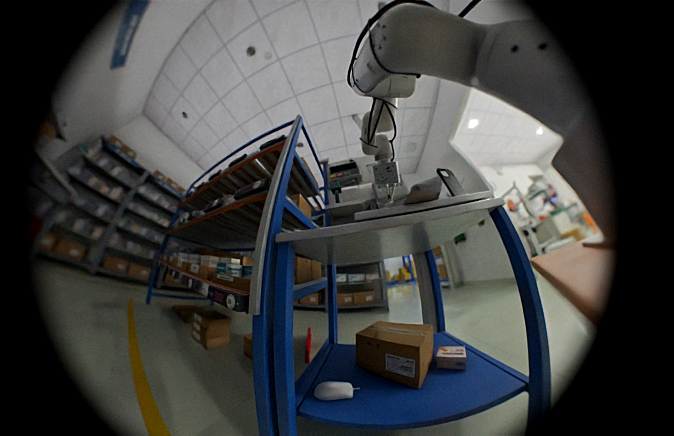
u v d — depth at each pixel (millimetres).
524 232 806
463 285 1343
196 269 405
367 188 914
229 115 1532
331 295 641
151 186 1244
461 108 854
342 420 87
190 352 298
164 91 703
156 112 897
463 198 211
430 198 240
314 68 1092
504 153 1441
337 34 673
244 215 618
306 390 185
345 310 1773
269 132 853
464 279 1347
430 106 1333
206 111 1332
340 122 1885
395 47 54
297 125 689
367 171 994
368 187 916
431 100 1235
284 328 209
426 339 219
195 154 2033
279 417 88
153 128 1065
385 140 383
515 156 1310
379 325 404
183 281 325
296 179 945
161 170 1421
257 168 807
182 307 715
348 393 160
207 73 817
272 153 675
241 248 1499
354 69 147
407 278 4770
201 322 480
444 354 179
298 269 560
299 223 730
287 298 246
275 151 684
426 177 2381
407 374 166
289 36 675
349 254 462
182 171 1909
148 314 373
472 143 1651
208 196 968
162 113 978
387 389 156
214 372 249
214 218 606
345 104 1588
